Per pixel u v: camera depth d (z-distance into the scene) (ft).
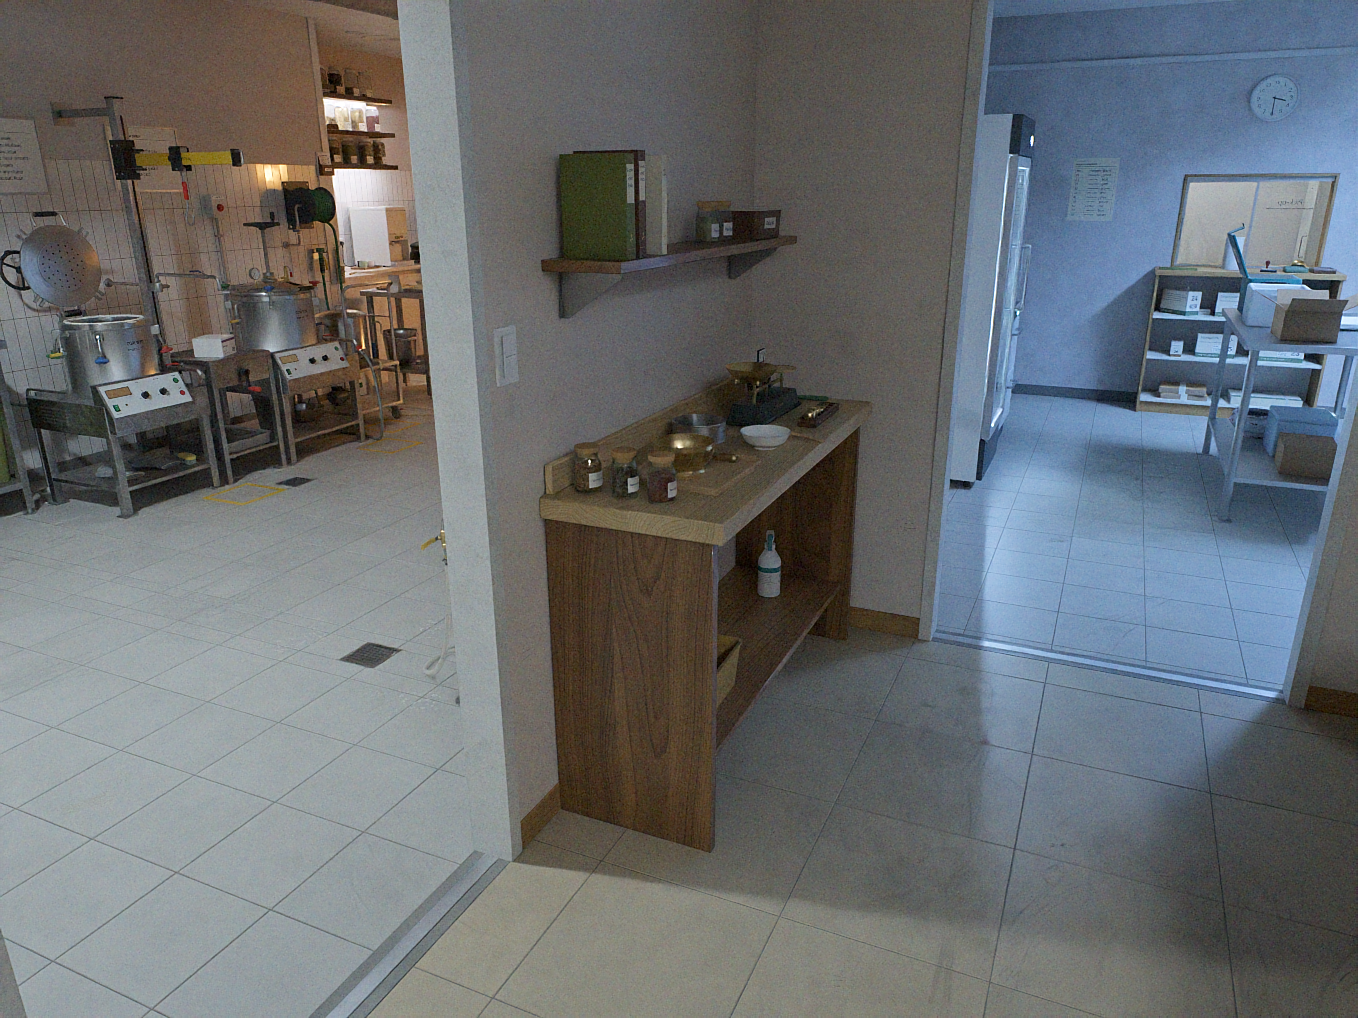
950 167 9.528
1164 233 21.893
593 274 6.922
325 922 6.899
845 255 10.217
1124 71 21.282
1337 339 14.266
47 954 6.623
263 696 9.974
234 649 10.995
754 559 11.297
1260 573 13.004
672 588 6.987
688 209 8.946
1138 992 6.269
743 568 11.335
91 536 14.596
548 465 7.169
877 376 10.464
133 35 17.946
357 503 16.065
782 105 10.024
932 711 9.630
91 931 6.826
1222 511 14.956
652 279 8.454
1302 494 16.302
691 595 6.937
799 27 9.724
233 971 6.471
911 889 7.196
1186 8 20.480
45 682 10.278
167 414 15.612
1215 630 11.349
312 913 6.985
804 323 10.627
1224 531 14.582
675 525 6.739
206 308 20.155
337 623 11.640
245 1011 6.156
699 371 9.694
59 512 15.687
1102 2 20.245
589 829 7.885
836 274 10.317
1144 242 22.113
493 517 6.637
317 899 7.123
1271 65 20.168
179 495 16.528
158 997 6.266
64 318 15.654
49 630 11.489
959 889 7.194
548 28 6.515
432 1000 6.233
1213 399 18.355
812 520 10.836
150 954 6.618
